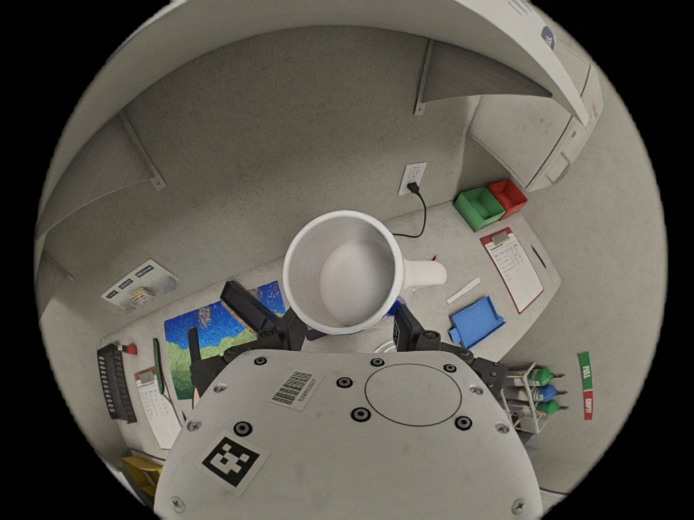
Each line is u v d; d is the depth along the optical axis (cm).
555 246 58.6
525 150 27.0
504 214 64.4
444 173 54.4
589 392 28.9
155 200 23.2
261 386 5.0
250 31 6.9
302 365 6.4
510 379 89.4
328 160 36.5
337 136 32.2
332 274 21.8
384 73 22.6
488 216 69.0
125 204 18.6
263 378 5.4
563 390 47.3
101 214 14.8
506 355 105.7
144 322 44.8
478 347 47.2
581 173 32.7
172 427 29.6
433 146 42.5
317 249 17.3
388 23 8.9
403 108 30.4
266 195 37.4
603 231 29.6
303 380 5.5
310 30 12.8
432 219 66.4
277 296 52.8
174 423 30.7
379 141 36.6
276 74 17.8
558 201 50.1
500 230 66.0
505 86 12.8
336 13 5.7
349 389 5.2
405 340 11.2
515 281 56.2
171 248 34.2
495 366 7.4
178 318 47.3
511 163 32.3
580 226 41.9
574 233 46.1
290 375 5.7
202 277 48.8
